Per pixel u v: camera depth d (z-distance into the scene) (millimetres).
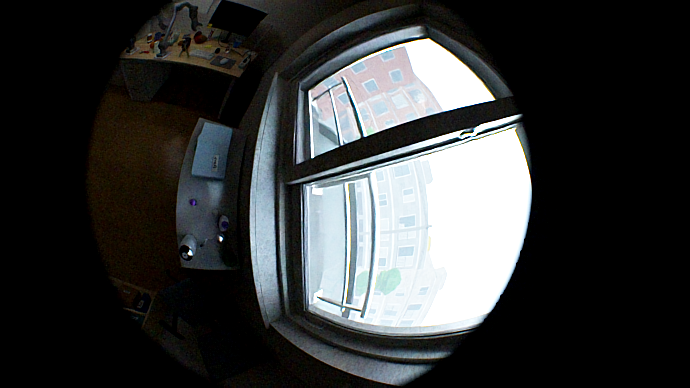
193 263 313
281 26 560
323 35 367
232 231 523
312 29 572
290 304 361
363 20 188
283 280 394
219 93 1174
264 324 258
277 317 314
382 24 167
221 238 436
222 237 444
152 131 470
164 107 552
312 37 469
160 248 414
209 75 937
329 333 201
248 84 1349
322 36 371
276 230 463
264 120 520
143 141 373
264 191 464
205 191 466
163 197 602
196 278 611
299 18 470
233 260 426
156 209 504
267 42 754
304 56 502
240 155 639
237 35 527
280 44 815
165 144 647
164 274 311
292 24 548
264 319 272
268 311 306
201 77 889
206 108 1045
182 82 677
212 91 1088
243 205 538
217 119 1167
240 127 1103
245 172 589
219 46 490
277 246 445
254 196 431
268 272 385
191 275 583
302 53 480
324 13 391
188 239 287
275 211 480
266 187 474
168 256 461
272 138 537
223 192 536
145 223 340
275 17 420
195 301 298
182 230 329
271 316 300
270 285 368
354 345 105
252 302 399
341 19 285
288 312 343
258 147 479
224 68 583
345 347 107
